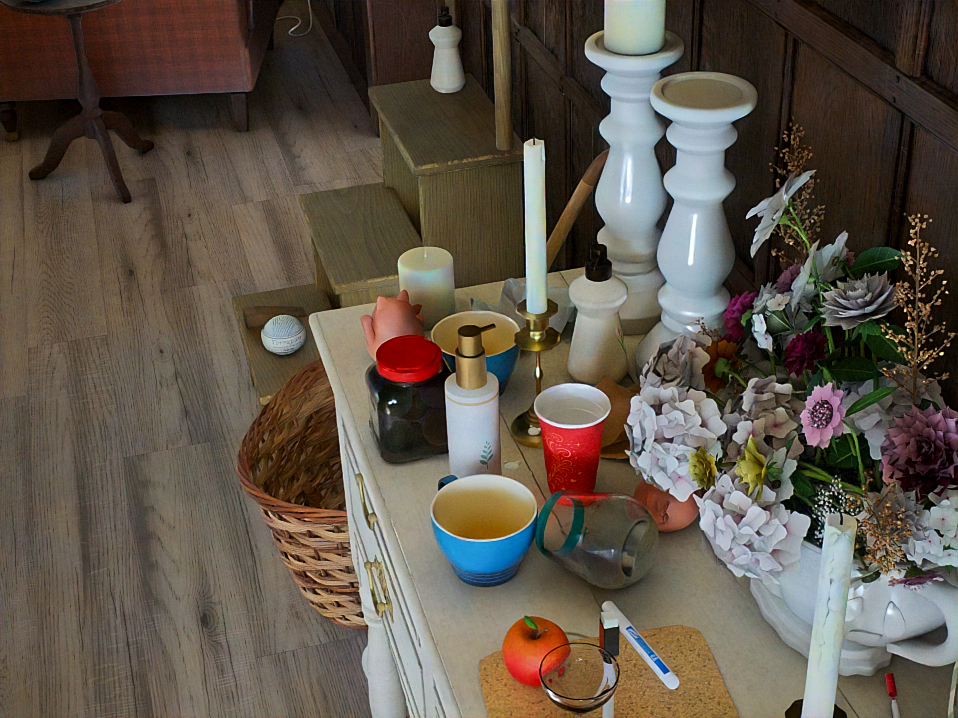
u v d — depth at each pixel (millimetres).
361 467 1647
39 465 3146
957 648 1153
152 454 3164
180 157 4457
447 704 1334
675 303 1690
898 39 1471
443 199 2836
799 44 1703
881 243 1573
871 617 1220
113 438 3221
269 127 4622
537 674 1306
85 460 3155
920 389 1270
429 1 4332
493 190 2855
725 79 1608
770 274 1880
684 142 1580
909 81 1458
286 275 3810
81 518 2986
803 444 1343
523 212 3022
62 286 3808
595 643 1380
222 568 2838
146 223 4093
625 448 1631
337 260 2933
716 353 1400
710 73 1618
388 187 3201
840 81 1620
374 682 2217
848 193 1649
